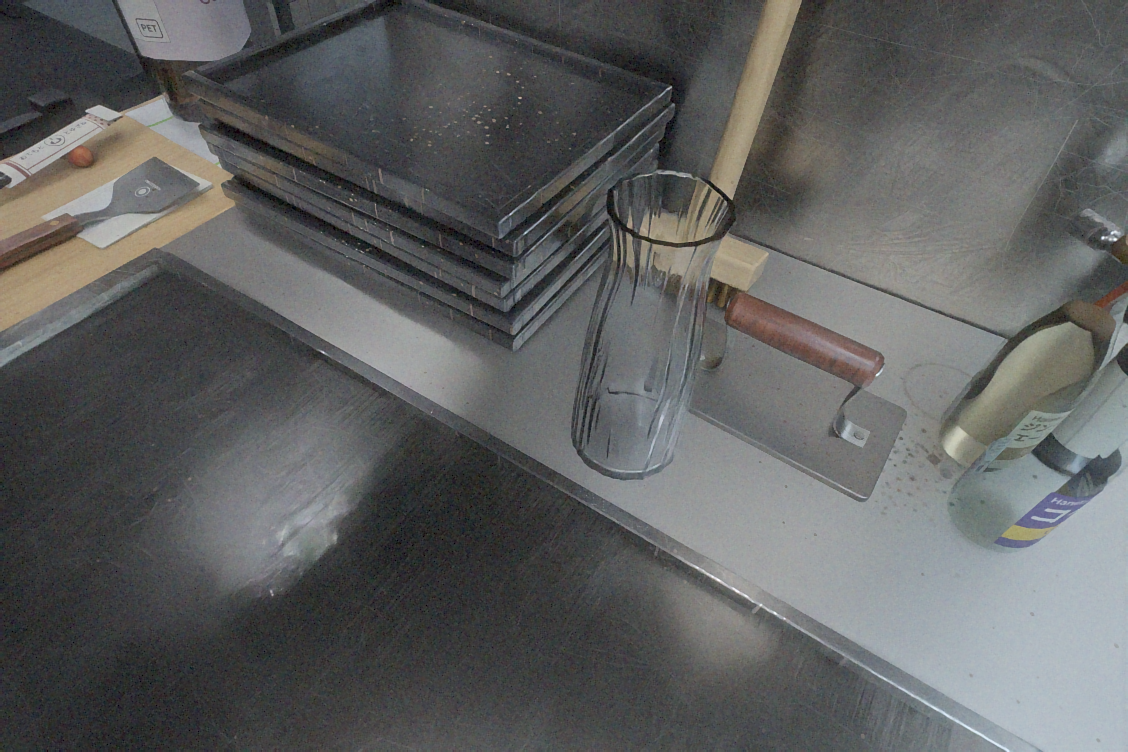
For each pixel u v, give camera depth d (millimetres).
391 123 536
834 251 622
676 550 430
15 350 533
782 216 628
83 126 688
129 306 570
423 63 606
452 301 541
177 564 423
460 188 481
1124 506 477
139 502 450
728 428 500
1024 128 484
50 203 650
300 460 477
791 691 388
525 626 406
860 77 519
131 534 435
